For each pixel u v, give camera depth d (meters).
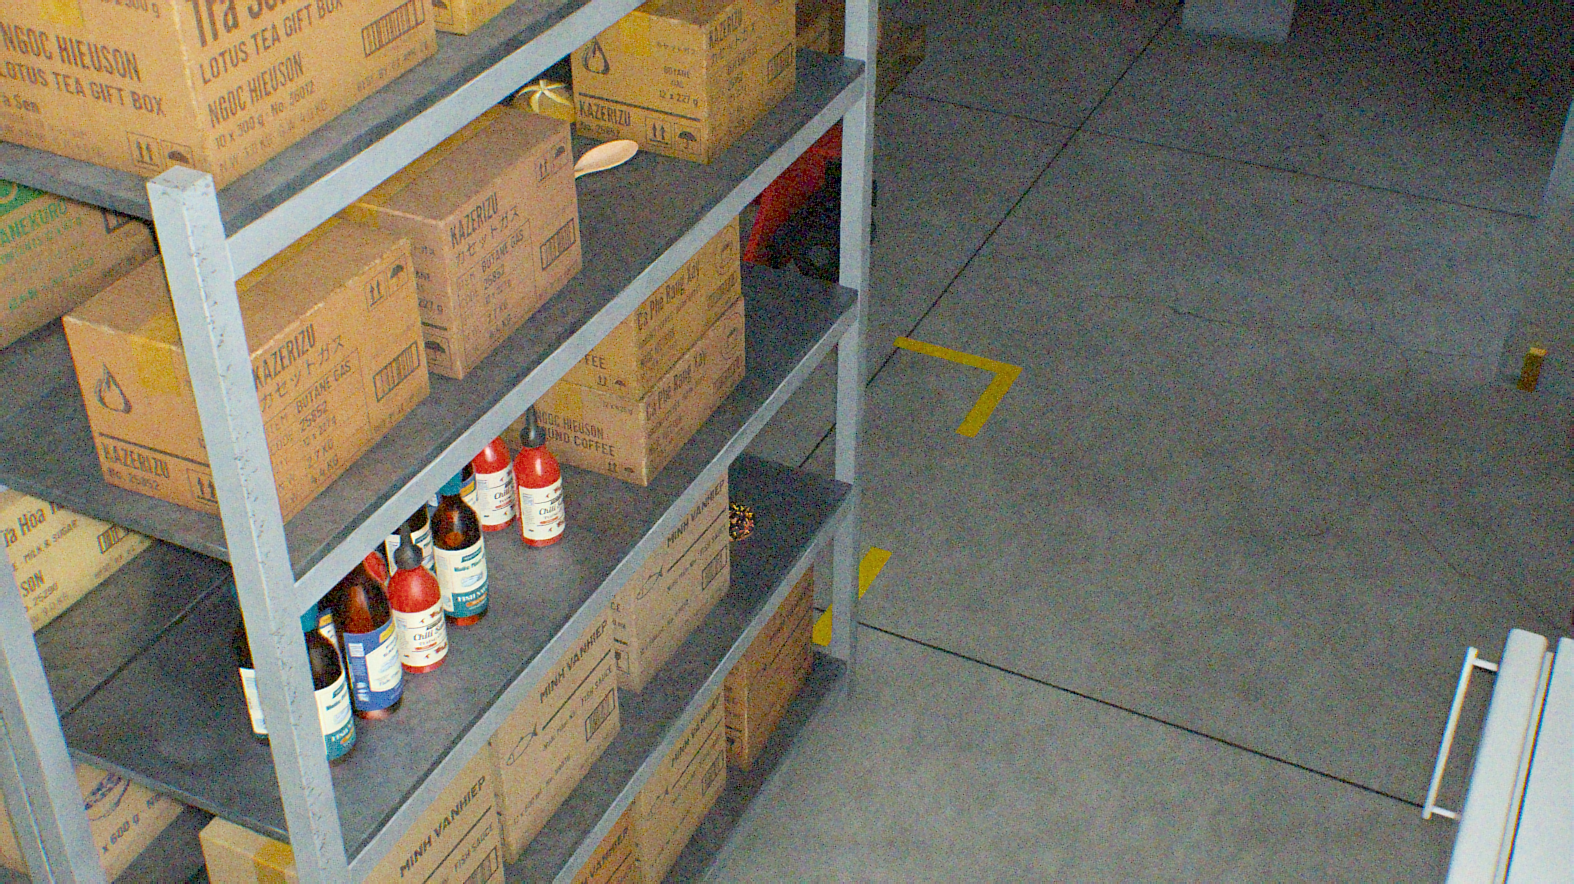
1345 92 6.109
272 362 1.843
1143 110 6.004
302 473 1.934
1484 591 4.023
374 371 2.013
